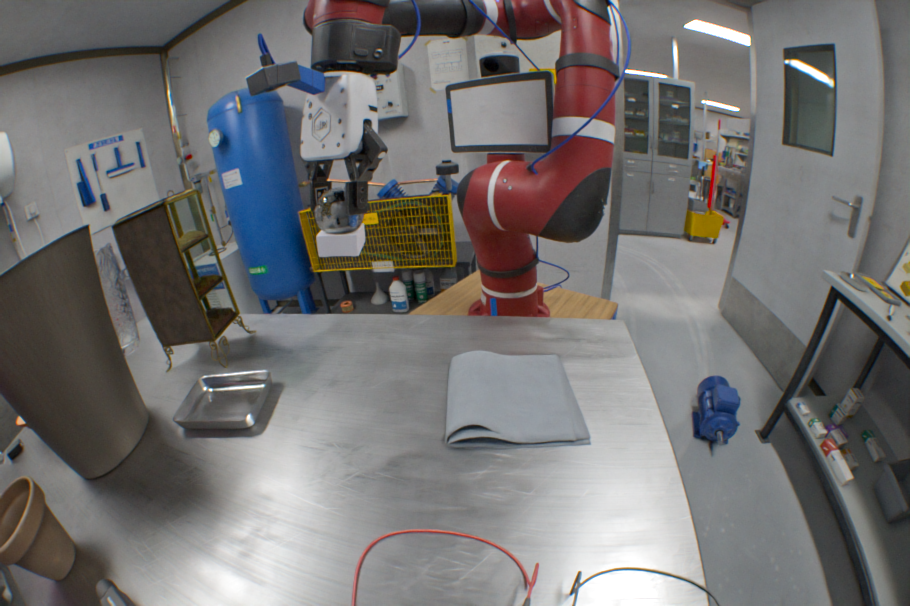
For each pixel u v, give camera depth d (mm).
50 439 234
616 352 437
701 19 1621
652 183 2969
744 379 1361
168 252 394
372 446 347
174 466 323
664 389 1415
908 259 431
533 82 502
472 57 1428
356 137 325
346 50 280
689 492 962
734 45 1905
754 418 1147
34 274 185
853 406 698
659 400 1364
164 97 1650
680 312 1958
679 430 1203
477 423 323
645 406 348
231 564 229
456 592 214
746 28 1415
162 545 233
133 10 791
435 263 1728
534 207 521
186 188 2116
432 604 207
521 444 330
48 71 653
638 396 363
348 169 350
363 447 347
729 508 857
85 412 268
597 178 464
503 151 622
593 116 397
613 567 211
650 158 2831
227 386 445
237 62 1547
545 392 381
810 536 626
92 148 1209
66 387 241
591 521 249
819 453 682
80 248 247
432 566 235
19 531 117
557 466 303
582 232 516
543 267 2039
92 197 1294
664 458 286
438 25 423
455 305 930
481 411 340
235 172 1489
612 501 261
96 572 184
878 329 453
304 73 273
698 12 1509
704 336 1711
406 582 224
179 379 479
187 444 355
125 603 153
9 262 809
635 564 208
